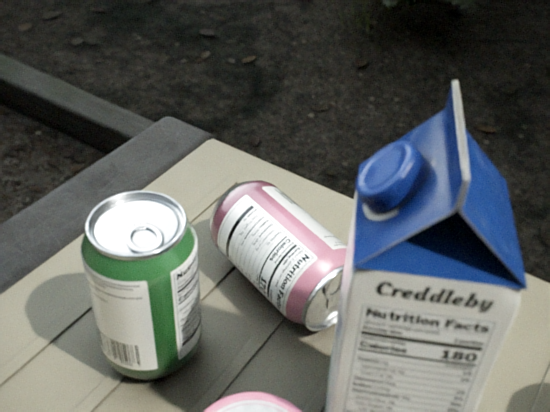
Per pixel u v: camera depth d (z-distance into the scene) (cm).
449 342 28.4
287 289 43.6
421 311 27.4
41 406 42.2
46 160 187.7
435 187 25.5
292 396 43.4
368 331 28.6
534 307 50.3
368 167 27.9
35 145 192.8
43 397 42.7
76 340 46.0
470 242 25.8
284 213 46.5
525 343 47.8
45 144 193.7
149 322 38.8
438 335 28.2
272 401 35.1
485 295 26.3
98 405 42.4
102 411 42.1
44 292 49.0
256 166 61.5
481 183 27.1
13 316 47.3
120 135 183.3
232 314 48.2
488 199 26.8
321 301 44.5
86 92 196.7
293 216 46.3
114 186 57.9
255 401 35.1
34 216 54.6
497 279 25.9
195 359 45.2
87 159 189.7
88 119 187.4
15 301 48.3
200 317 43.2
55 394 42.9
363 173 27.9
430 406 31.5
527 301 50.8
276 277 44.3
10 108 205.9
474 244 25.8
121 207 39.2
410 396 31.2
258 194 47.9
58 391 43.0
